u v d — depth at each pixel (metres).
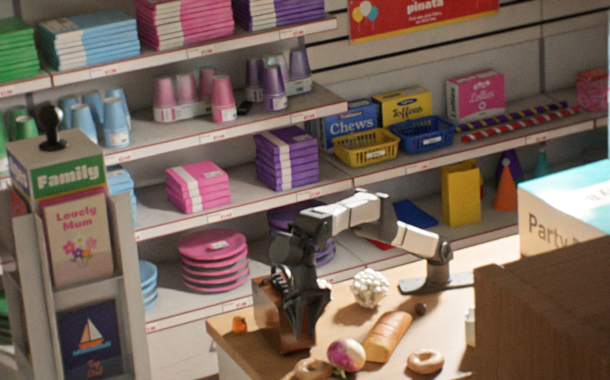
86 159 3.303
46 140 3.387
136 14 5.483
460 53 6.085
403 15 5.920
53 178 3.285
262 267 5.734
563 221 4.160
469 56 6.106
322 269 5.685
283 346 3.901
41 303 3.362
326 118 5.806
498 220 5.967
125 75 5.536
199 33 5.295
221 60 5.672
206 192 5.452
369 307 4.139
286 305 3.752
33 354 3.392
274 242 3.710
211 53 5.307
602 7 6.296
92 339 3.429
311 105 5.515
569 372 1.194
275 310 3.885
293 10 5.416
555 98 6.240
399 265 5.765
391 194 6.153
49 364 3.415
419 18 5.953
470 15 6.043
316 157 5.588
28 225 3.295
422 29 5.973
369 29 5.878
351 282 4.283
